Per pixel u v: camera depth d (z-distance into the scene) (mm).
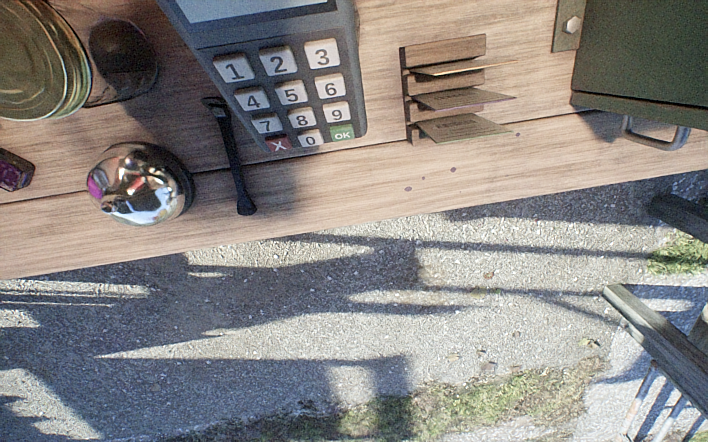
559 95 283
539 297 1689
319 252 1431
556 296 1695
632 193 1406
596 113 295
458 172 313
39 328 1524
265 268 1452
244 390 1886
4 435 1917
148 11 230
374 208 326
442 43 227
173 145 279
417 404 2104
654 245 1570
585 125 299
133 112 263
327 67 165
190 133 275
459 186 321
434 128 234
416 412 2137
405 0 239
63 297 1444
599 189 1382
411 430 2251
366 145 299
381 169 305
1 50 153
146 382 1781
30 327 1517
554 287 1660
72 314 1497
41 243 316
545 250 1530
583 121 297
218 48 146
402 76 257
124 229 315
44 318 1496
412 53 229
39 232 310
